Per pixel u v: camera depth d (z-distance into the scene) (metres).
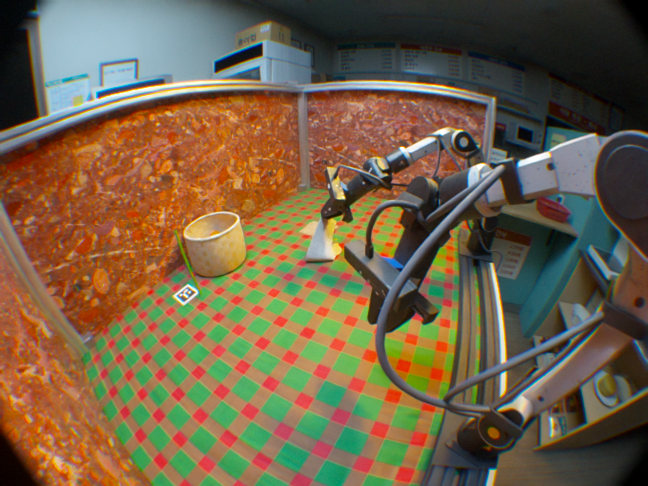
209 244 0.617
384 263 0.289
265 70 1.154
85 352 0.322
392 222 0.983
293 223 0.983
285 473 0.231
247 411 0.333
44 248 0.227
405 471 0.225
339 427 0.315
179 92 0.488
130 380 0.319
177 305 0.557
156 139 0.511
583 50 0.599
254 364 0.429
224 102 0.701
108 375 0.302
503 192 0.168
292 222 0.992
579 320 0.706
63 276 0.289
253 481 0.207
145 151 0.490
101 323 0.413
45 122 0.147
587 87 1.133
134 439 0.200
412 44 2.272
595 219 0.661
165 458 0.195
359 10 1.589
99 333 0.400
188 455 0.220
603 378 0.364
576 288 0.847
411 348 0.459
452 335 0.476
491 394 0.296
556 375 0.106
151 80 0.706
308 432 0.306
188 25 0.875
